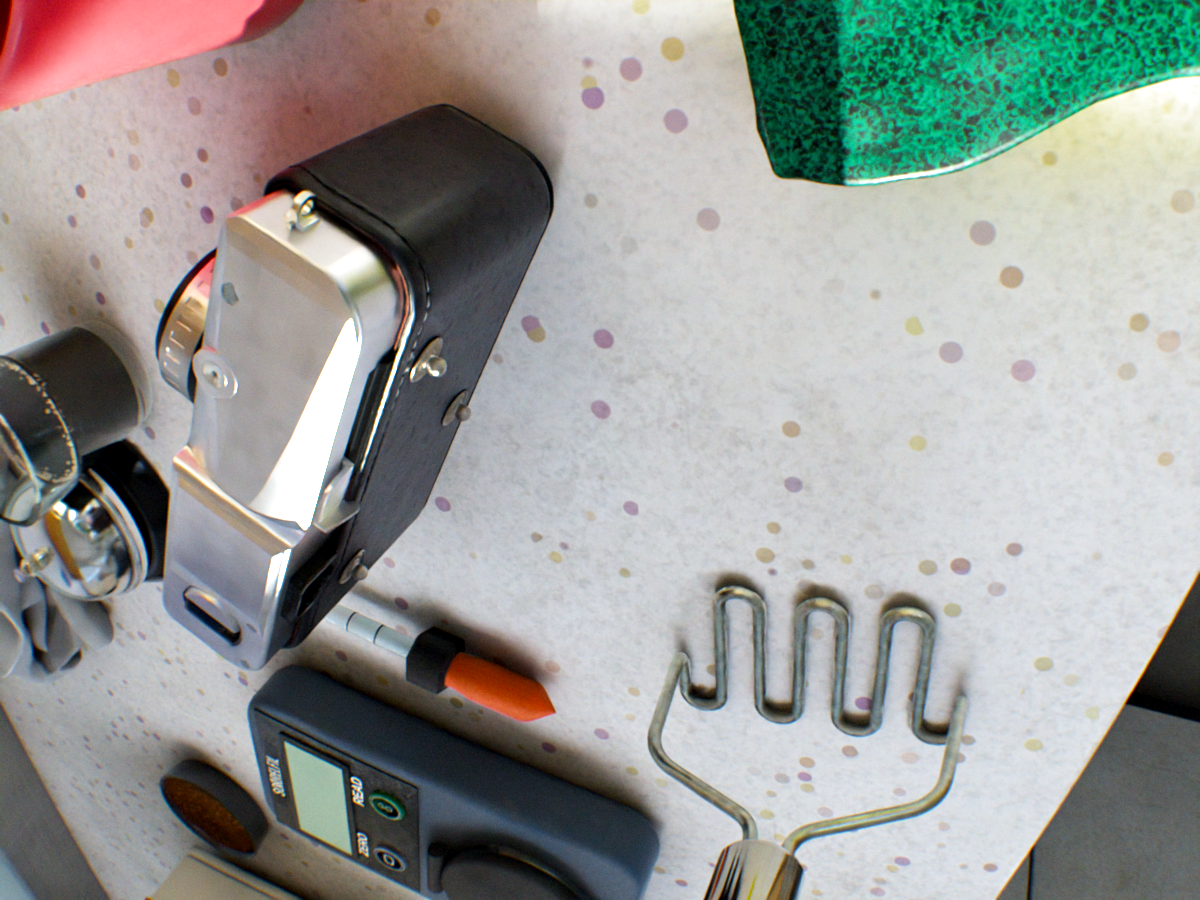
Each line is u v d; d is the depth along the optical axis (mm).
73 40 160
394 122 205
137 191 283
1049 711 254
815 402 234
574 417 264
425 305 180
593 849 322
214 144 262
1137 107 171
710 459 254
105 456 346
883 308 215
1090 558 226
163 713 463
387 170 188
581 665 315
